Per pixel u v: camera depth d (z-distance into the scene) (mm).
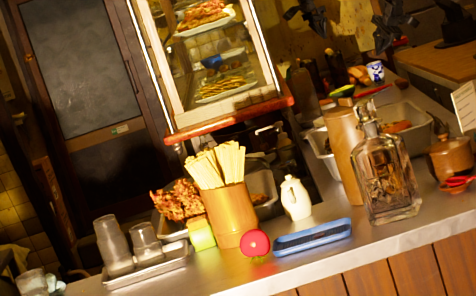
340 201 2500
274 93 3123
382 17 3610
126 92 7024
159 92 3085
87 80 7008
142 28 6816
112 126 7046
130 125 7047
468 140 2357
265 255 2272
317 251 2178
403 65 4183
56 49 6971
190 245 2556
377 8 4410
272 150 3871
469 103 2473
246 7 3084
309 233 2302
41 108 6905
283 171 3708
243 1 3081
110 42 6968
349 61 4274
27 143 6929
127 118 7053
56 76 7000
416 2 6740
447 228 2111
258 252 2220
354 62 4274
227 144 2446
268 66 3082
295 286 2126
